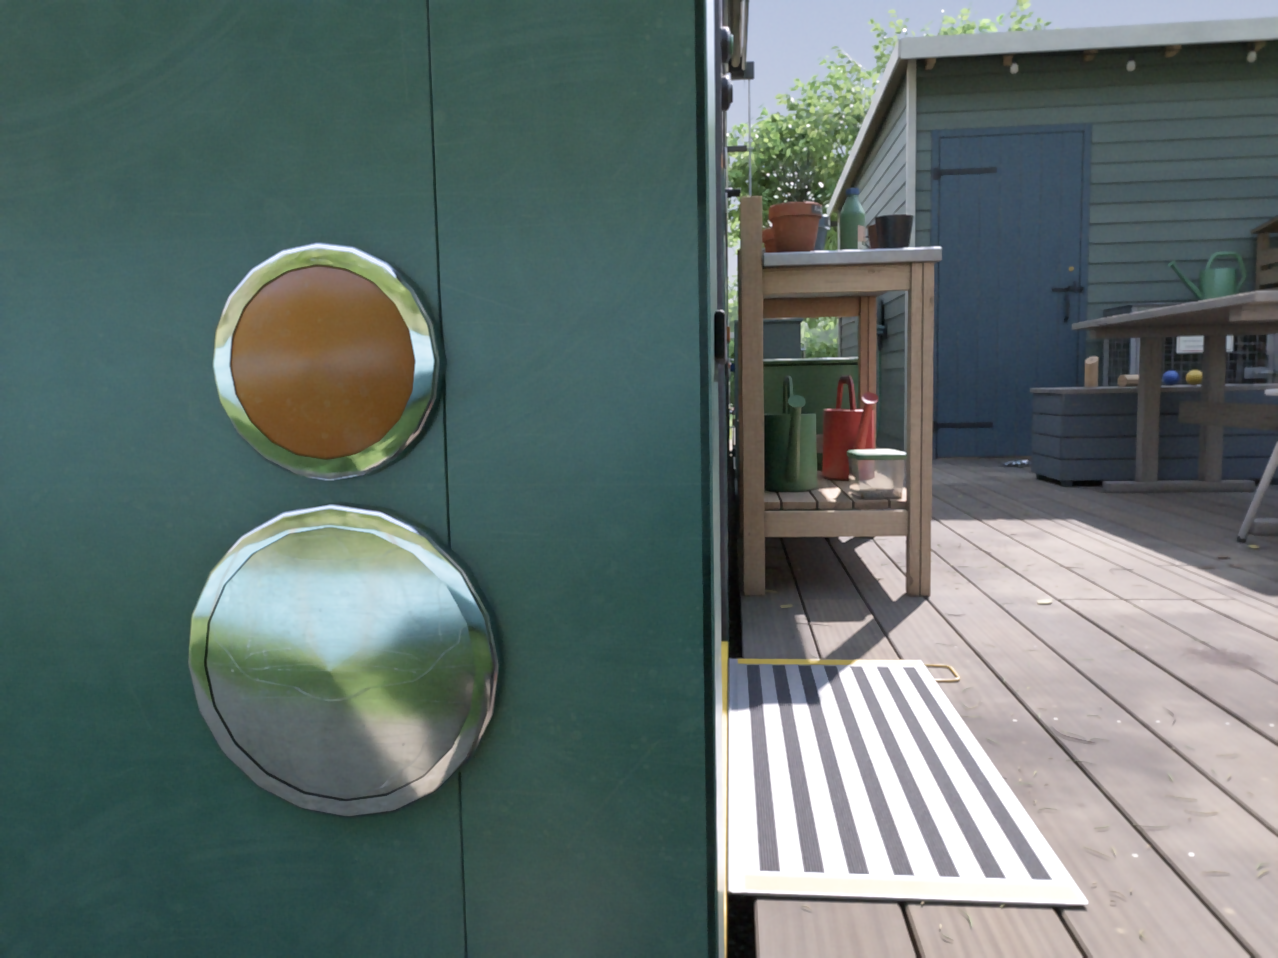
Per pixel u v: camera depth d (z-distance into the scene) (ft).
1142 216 18.806
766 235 8.330
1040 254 19.060
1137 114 18.628
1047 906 2.976
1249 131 18.458
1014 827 3.466
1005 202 19.027
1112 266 18.969
